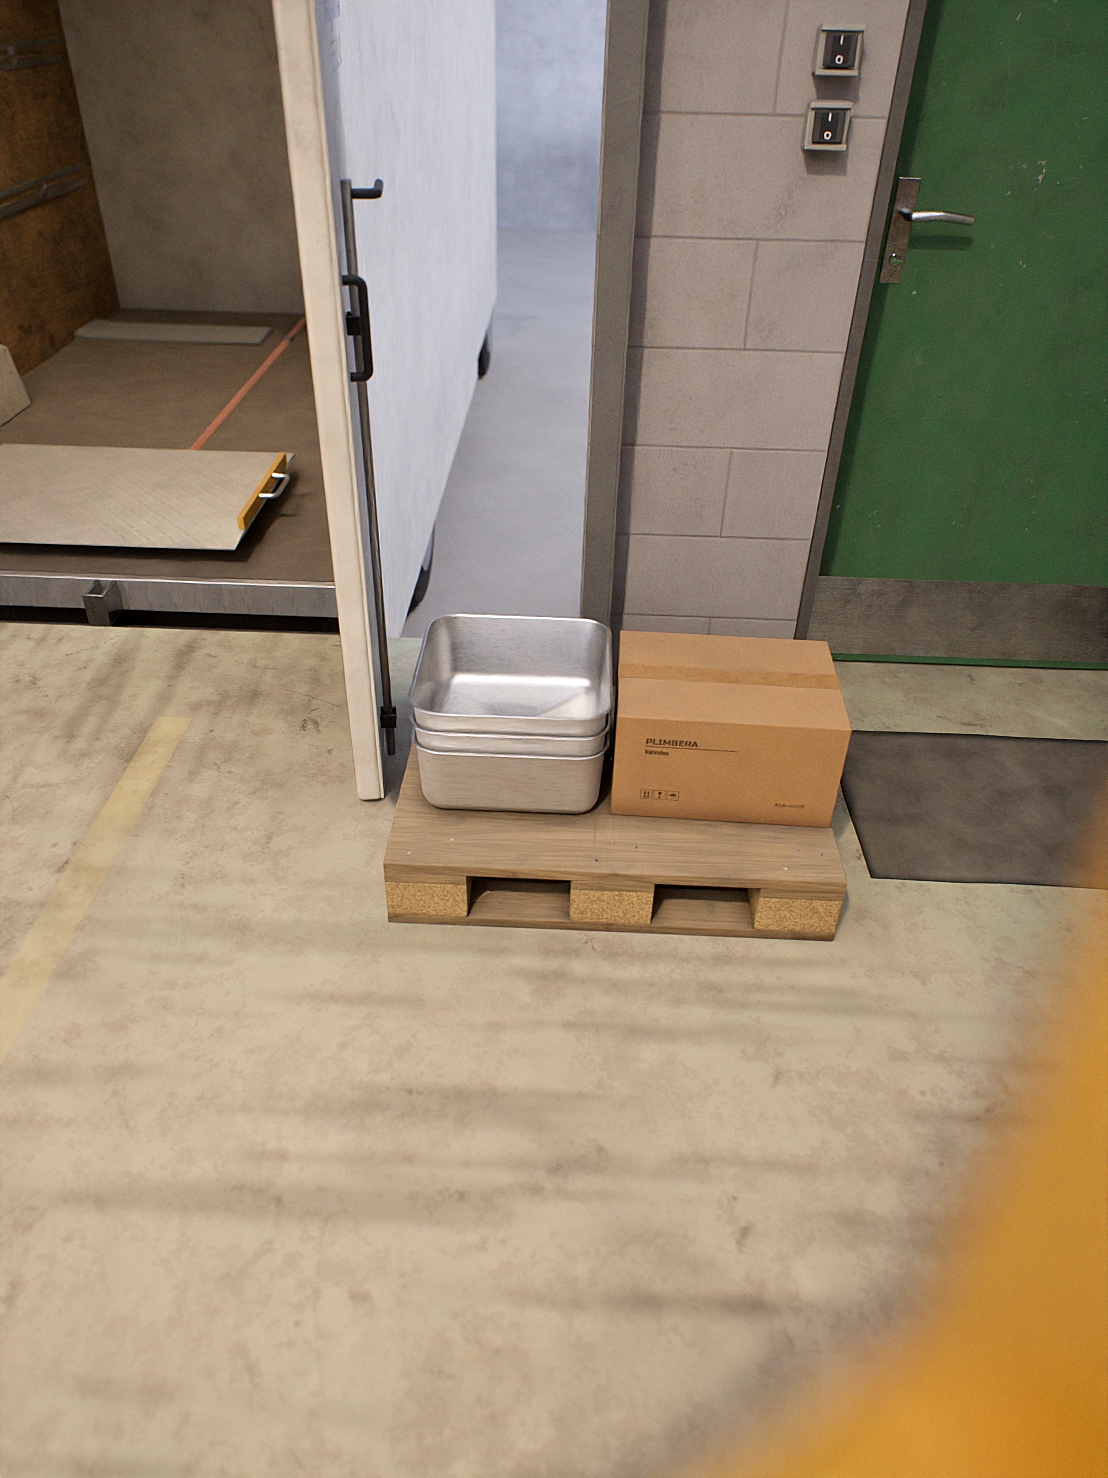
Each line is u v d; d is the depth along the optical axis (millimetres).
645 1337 1340
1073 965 1864
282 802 2194
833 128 1835
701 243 1994
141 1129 1569
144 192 5084
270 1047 1692
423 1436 1245
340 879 2010
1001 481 2392
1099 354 2225
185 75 4798
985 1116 1611
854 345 2081
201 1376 1295
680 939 1898
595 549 2257
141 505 3207
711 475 2255
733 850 1878
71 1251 1418
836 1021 1754
